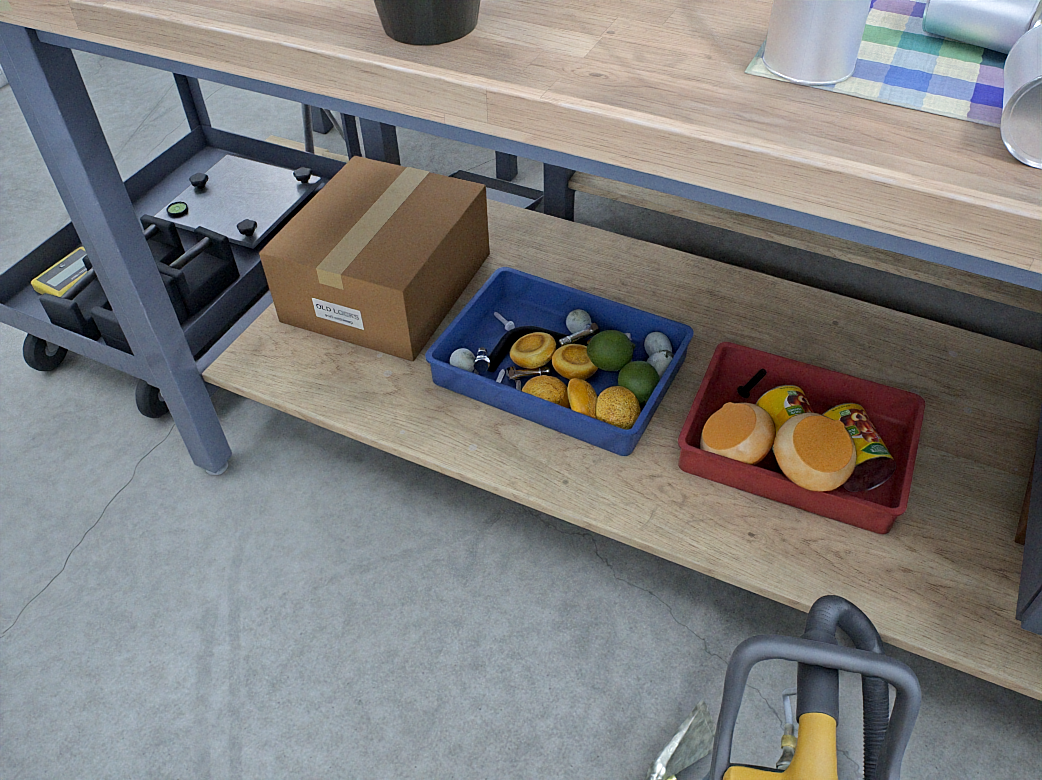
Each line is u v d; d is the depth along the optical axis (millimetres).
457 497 1542
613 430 1261
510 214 1714
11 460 1617
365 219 1461
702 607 1388
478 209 1522
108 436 1652
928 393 1377
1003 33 692
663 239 2020
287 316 1497
